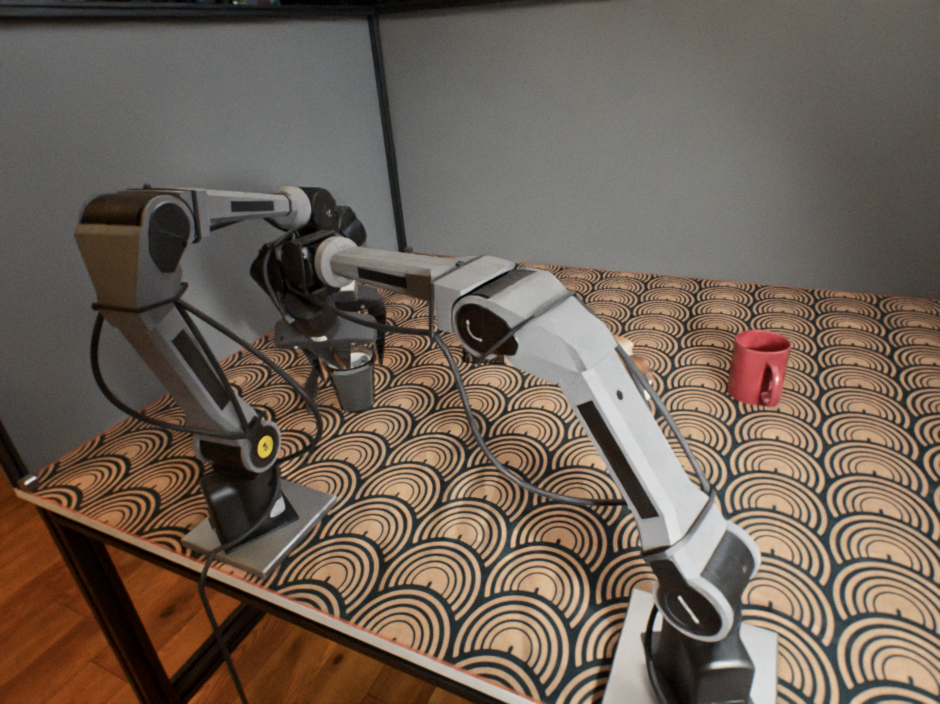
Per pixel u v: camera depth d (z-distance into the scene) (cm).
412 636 62.6
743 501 76.7
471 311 50.0
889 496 75.8
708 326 120.8
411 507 79.9
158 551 77.5
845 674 56.1
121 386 103.3
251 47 117.9
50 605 167.4
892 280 126.1
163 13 98.6
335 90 141.6
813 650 58.4
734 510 75.4
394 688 138.5
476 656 60.1
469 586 67.8
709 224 136.8
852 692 54.6
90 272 55.9
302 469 88.8
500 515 77.4
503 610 64.7
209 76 110.3
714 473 81.7
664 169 135.7
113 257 54.3
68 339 94.2
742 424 91.1
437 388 106.7
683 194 136.4
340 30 140.3
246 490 72.6
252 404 106.3
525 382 106.4
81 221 55.7
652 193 139.2
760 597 64.0
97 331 60.0
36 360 90.4
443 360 115.9
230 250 120.3
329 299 73.0
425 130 157.2
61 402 94.6
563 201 149.5
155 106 101.7
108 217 54.3
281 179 130.0
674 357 110.6
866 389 97.1
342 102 144.5
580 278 148.9
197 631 156.2
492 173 154.4
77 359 95.9
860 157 119.0
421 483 84.1
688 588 46.9
